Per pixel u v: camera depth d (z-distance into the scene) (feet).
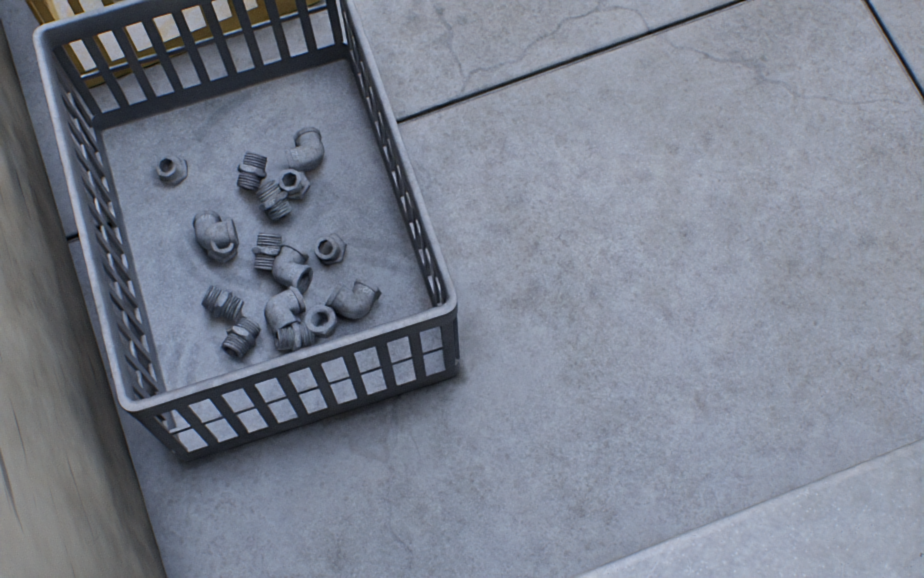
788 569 1.765
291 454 3.937
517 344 4.035
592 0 4.481
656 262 4.116
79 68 4.299
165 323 4.094
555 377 3.991
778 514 1.793
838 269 4.082
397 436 3.944
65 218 4.259
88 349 3.885
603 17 4.454
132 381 3.519
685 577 1.767
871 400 3.924
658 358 4.000
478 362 4.019
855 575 1.759
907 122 4.260
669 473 3.868
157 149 4.321
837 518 1.788
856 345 3.989
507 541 3.814
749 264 4.101
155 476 3.929
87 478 3.248
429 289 4.090
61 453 3.075
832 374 3.959
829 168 4.211
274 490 3.898
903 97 4.294
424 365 3.782
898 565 1.761
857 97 4.301
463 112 4.341
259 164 4.173
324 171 4.266
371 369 3.656
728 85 4.337
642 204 4.191
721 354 3.996
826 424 3.903
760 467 3.864
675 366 3.988
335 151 4.291
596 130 4.296
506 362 4.015
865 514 1.788
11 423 2.736
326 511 3.869
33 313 3.327
